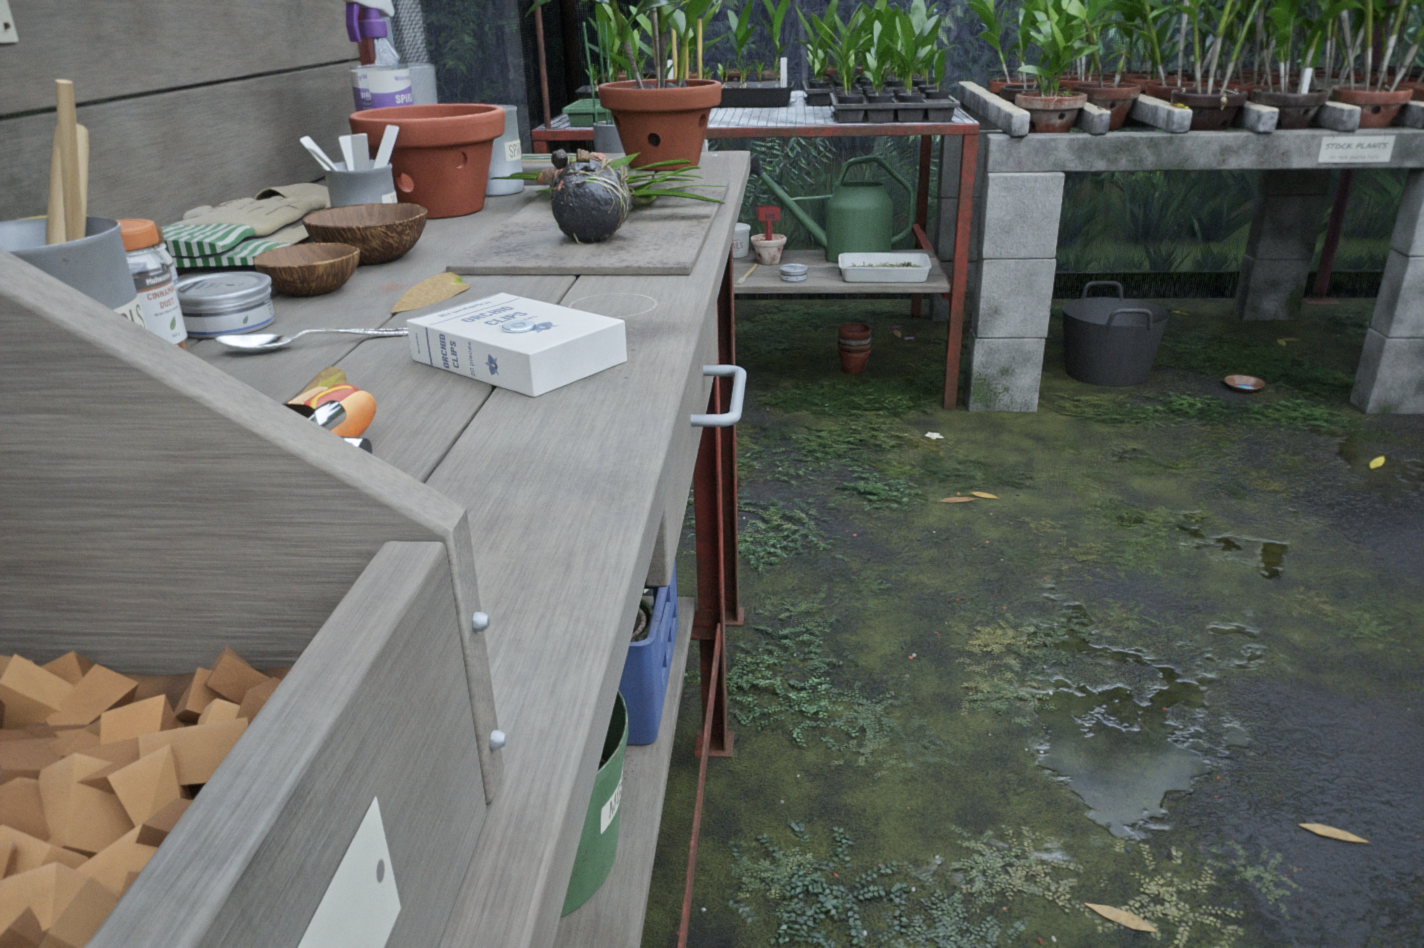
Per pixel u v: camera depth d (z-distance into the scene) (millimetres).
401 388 686
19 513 293
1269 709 1692
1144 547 2180
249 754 205
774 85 3156
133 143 1053
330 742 213
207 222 1044
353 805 225
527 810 329
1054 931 1306
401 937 253
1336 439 2666
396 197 1198
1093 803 1508
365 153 1055
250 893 182
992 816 1489
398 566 271
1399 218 2669
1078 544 2197
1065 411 2879
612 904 1027
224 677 282
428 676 271
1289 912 1325
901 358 3317
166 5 1106
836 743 1632
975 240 3543
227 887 175
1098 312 3214
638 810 1144
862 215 2924
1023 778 1558
